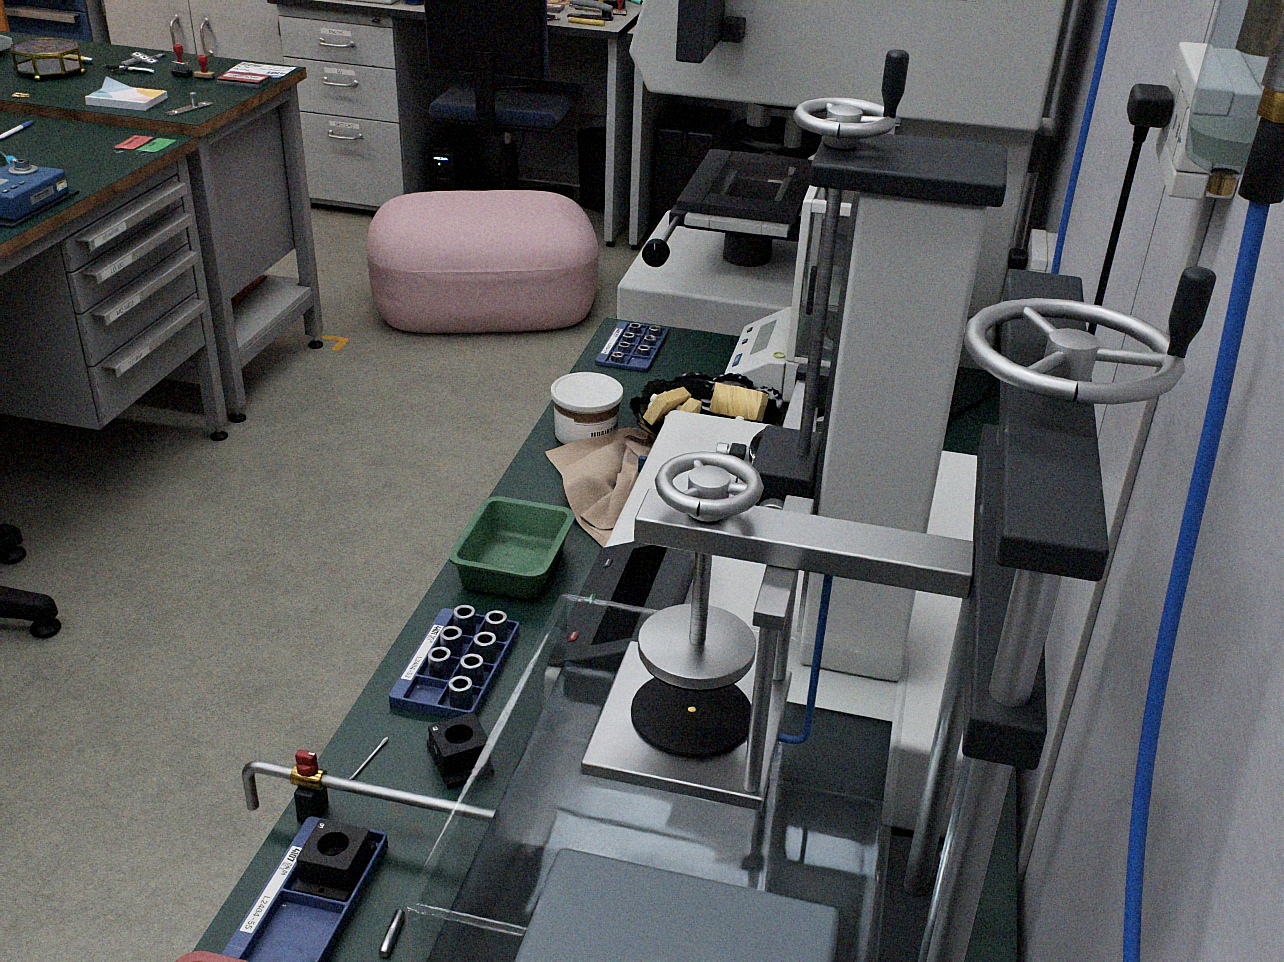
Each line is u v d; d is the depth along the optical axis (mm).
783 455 1203
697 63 2044
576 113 4929
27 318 2759
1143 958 764
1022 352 790
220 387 3305
